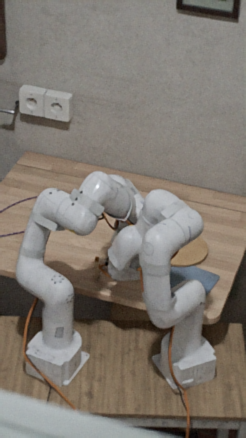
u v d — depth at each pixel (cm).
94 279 270.5
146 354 264.9
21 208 296.8
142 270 235.3
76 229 238.6
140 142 307.7
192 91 291.8
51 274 246.3
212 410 249.1
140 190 307.1
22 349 265.0
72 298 246.3
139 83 296.1
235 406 250.5
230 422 249.0
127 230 246.0
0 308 369.1
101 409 248.2
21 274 248.7
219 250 282.9
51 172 313.3
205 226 292.2
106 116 306.5
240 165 300.6
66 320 248.8
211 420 248.8
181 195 305.0
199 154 303.1
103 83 300.2
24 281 248.4
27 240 247.2
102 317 354.6
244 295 327.9
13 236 285.3
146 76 294.0
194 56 285.2
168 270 231.4
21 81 309.6
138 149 309.4
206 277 272.2
